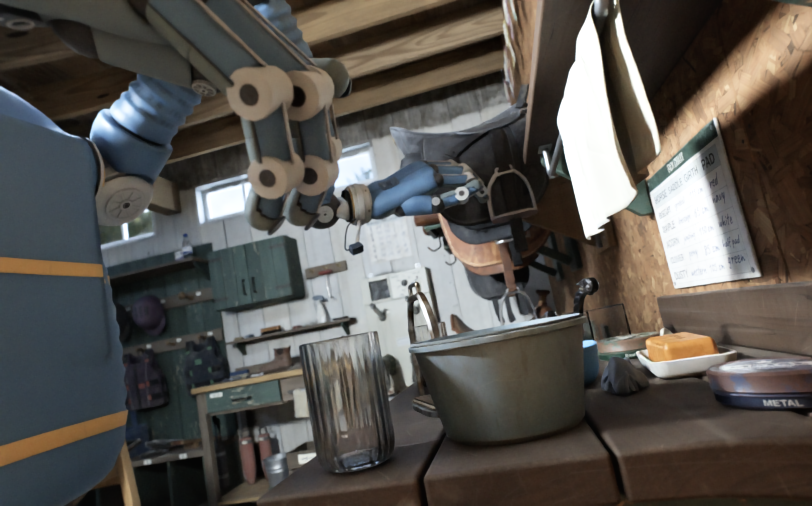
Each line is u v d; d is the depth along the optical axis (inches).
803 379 13.55
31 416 23.75
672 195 31.71
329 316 138.59
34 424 23.73
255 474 130.54
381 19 92.48
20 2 10.72
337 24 94.04
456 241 71.69
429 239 134.70
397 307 130.56
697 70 25.69
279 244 133.82
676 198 31.16
